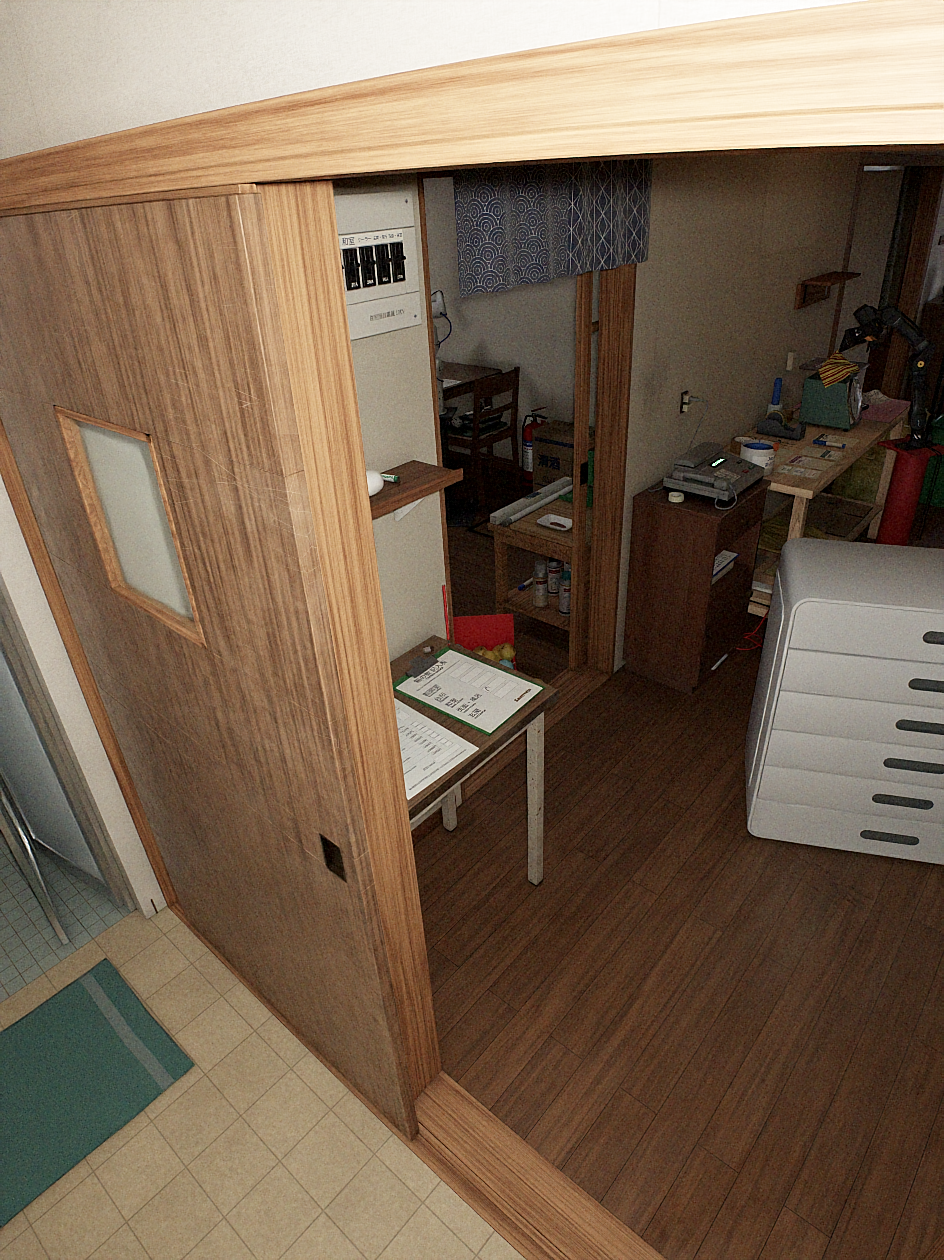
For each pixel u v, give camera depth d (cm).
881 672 193.4
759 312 316.2
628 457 267.9
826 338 392.4
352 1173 158.4
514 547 424.7
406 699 186.8
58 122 92.0
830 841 226.2
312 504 94.7
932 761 202.4
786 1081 170.2
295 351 85.7
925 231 497.8
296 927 149.6
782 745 213.3
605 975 197.0
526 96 45.1
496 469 536.8
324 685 98.1
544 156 46.1
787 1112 164.2
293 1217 151.3
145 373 94.6
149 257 82.8
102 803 195.5
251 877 155.3
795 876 220.9
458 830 244.2
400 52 55.7
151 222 79.6
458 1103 170.5
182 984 199.9
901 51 32.3
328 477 95.3
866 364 337.9
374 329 154.3
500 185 167.8
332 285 86.6
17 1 86.9
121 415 104.3
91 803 198.7
